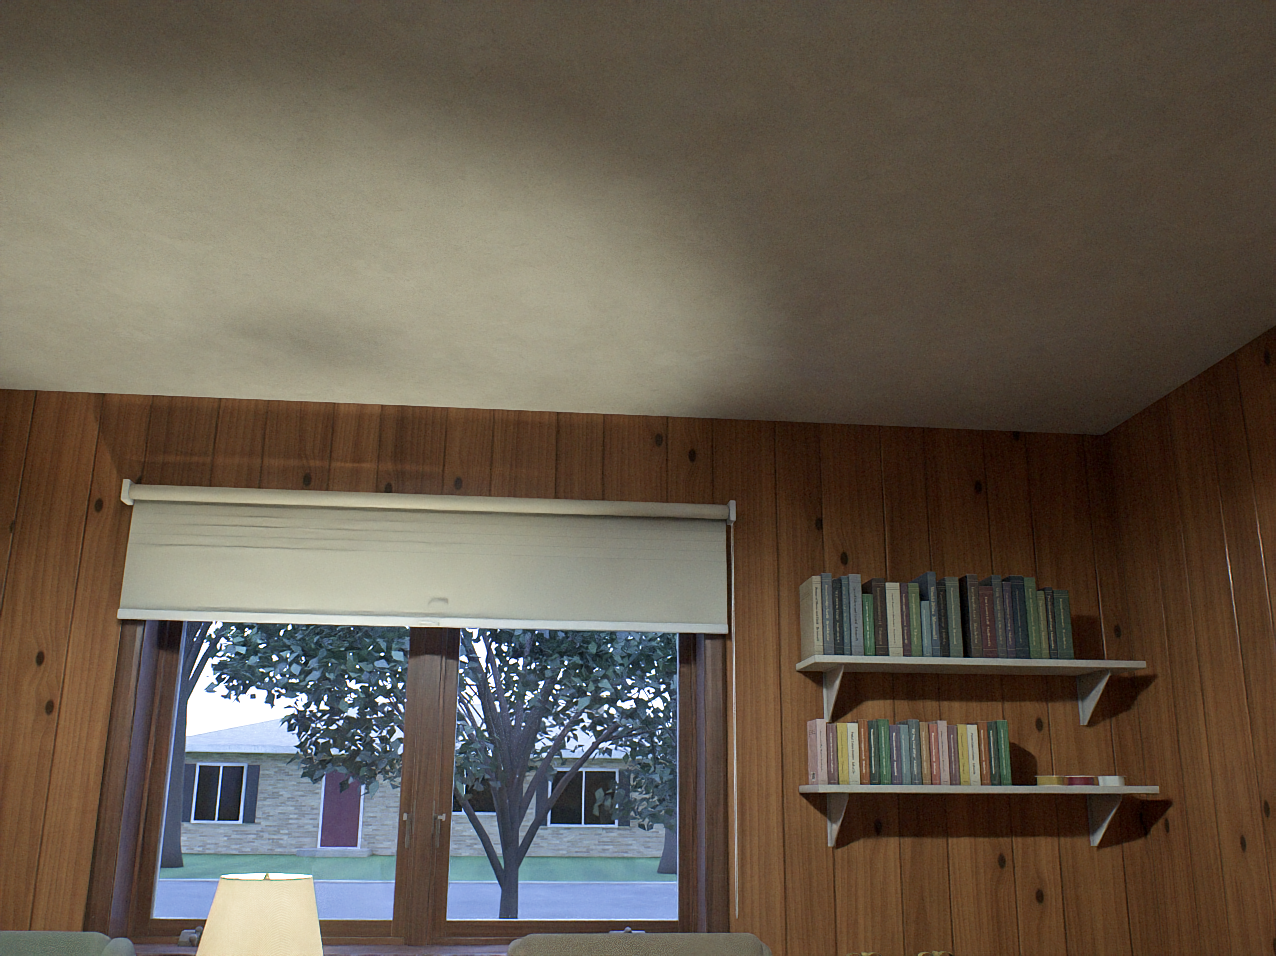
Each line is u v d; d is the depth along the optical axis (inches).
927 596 125.49
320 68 71.47
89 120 77.00
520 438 133.01
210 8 65.98
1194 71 70.86
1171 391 126.05
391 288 102.36
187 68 71.47
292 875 104.86
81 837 116.40
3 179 84.41
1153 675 127.55
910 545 134.51
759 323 109.24
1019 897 124.78
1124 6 65.15
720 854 122.19
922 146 79.51
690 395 128.71
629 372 121.97
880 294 102.77
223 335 112.96
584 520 129.44
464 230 91.85
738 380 124.02
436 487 130.37
